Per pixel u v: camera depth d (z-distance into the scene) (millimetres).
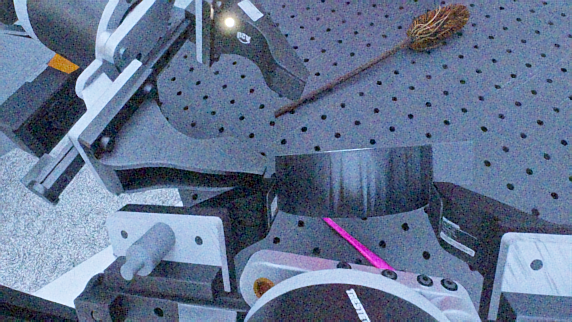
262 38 180
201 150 138
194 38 187
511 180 262
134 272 81
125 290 96
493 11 368
